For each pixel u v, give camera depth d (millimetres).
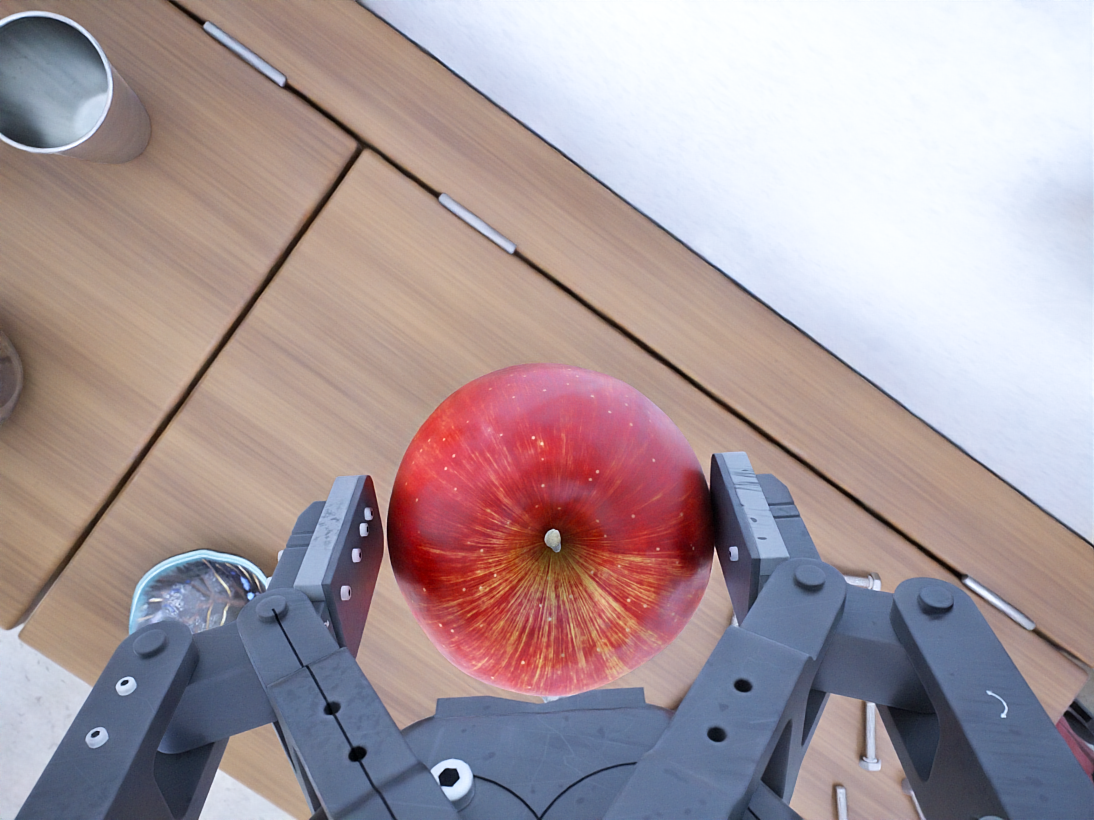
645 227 534
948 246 312
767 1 247
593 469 155
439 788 95
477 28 429
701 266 537
